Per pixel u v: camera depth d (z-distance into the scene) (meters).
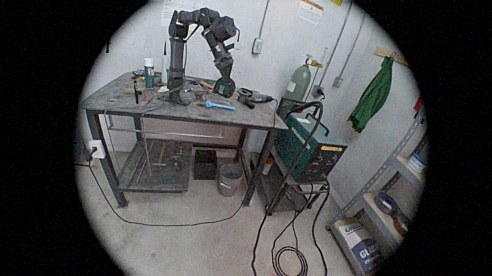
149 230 1.079
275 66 1.476
